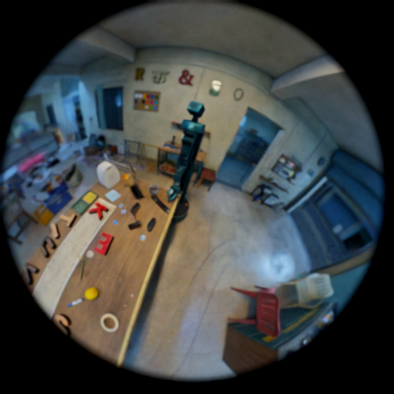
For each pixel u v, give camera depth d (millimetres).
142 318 498
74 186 1317
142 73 1176
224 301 825
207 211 1983
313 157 1566
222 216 1986
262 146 4748
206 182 2741
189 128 691
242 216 2135
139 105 1721
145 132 2216
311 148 1459
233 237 1663
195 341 384
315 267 1225
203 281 1015
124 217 679
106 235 498
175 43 704
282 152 1836
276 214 2591
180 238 1426
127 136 2340
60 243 305
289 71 522
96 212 590
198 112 601
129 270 431
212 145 2199
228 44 560
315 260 1410
